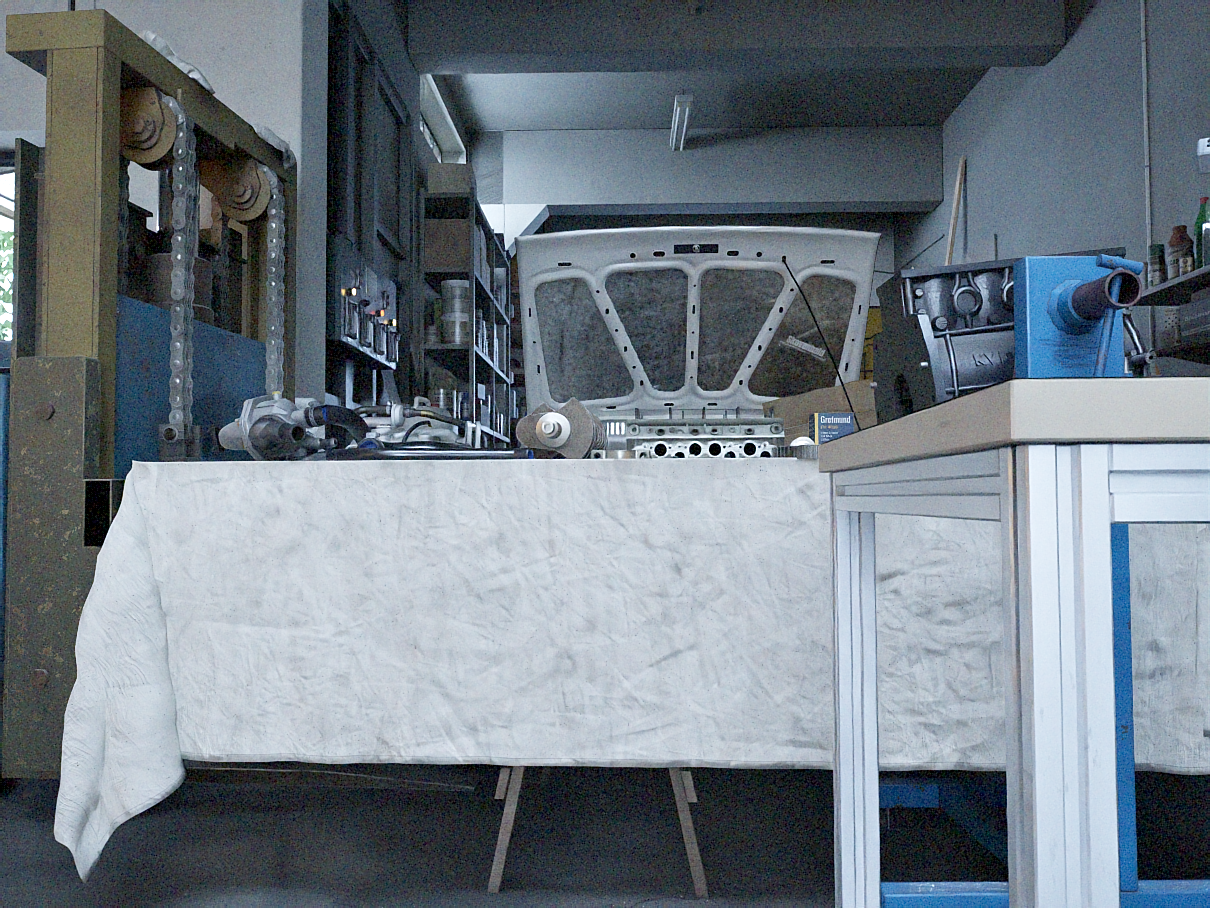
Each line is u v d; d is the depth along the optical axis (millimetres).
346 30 4634
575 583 1660
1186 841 2093
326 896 1822
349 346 4224
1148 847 2058
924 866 1957
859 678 1074
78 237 2286
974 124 7325
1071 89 5738
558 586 1662
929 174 8044
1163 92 4762
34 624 2179
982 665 1598
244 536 1701
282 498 1701
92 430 2214
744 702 1630
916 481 763
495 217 8109
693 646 1642
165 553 1707
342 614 1682
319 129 3812
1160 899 1508
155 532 1711
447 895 1824
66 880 1903
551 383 4132
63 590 2175
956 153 7724
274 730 1685
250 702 1682
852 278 3851
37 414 2188
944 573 1611
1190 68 4534
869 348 9475
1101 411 496
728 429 2564
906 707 1607
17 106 3624
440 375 6173
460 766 2702
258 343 3091
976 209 7292
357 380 4720
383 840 2119
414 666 1671
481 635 1669
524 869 1950
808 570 1628
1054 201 5972
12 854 2044
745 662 1634
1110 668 500
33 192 2443
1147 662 1585
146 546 1707
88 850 1645
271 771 2196
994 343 1760
